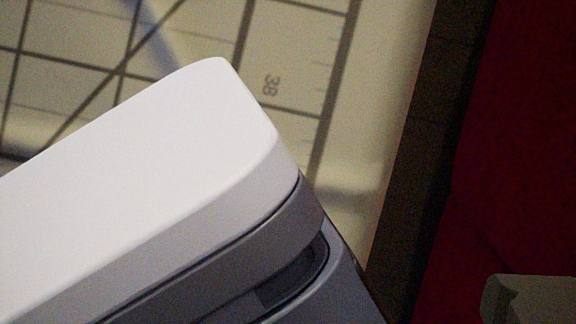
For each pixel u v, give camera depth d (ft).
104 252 0.368
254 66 1.016
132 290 0.369
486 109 3.634
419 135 4.284
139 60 1.001
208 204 0.366
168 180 0.395
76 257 0.377
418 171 4.311
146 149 0.437
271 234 0.374
